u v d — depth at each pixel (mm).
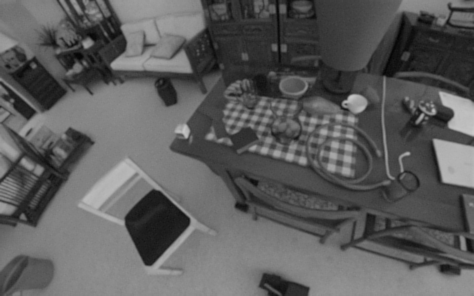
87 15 2778
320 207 971
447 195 559
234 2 1733
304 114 912
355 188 639
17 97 3162
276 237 1335
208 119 1018
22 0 2644
